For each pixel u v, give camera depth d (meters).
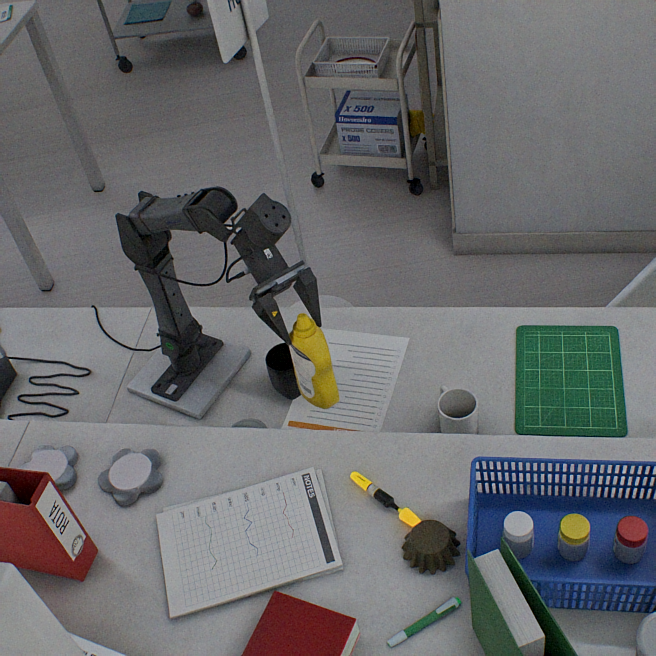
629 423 1.744
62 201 4.016
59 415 1.989
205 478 1.498
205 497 1.463
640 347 1.874
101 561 1.414
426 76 3.281
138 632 1.317
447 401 1.767
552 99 2.836
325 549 1.355
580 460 1.303
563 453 1.423
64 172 4.184
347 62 3.363
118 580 1.385
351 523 1.394
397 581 1.312
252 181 3.893
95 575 1.397
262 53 4.697
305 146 4.020
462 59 2.784
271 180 3.876
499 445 1.453
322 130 4.090
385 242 3.472
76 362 2.105
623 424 1.741
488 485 1.376
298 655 1.208
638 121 2.843
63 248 3.768
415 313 2.046
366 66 3.471
